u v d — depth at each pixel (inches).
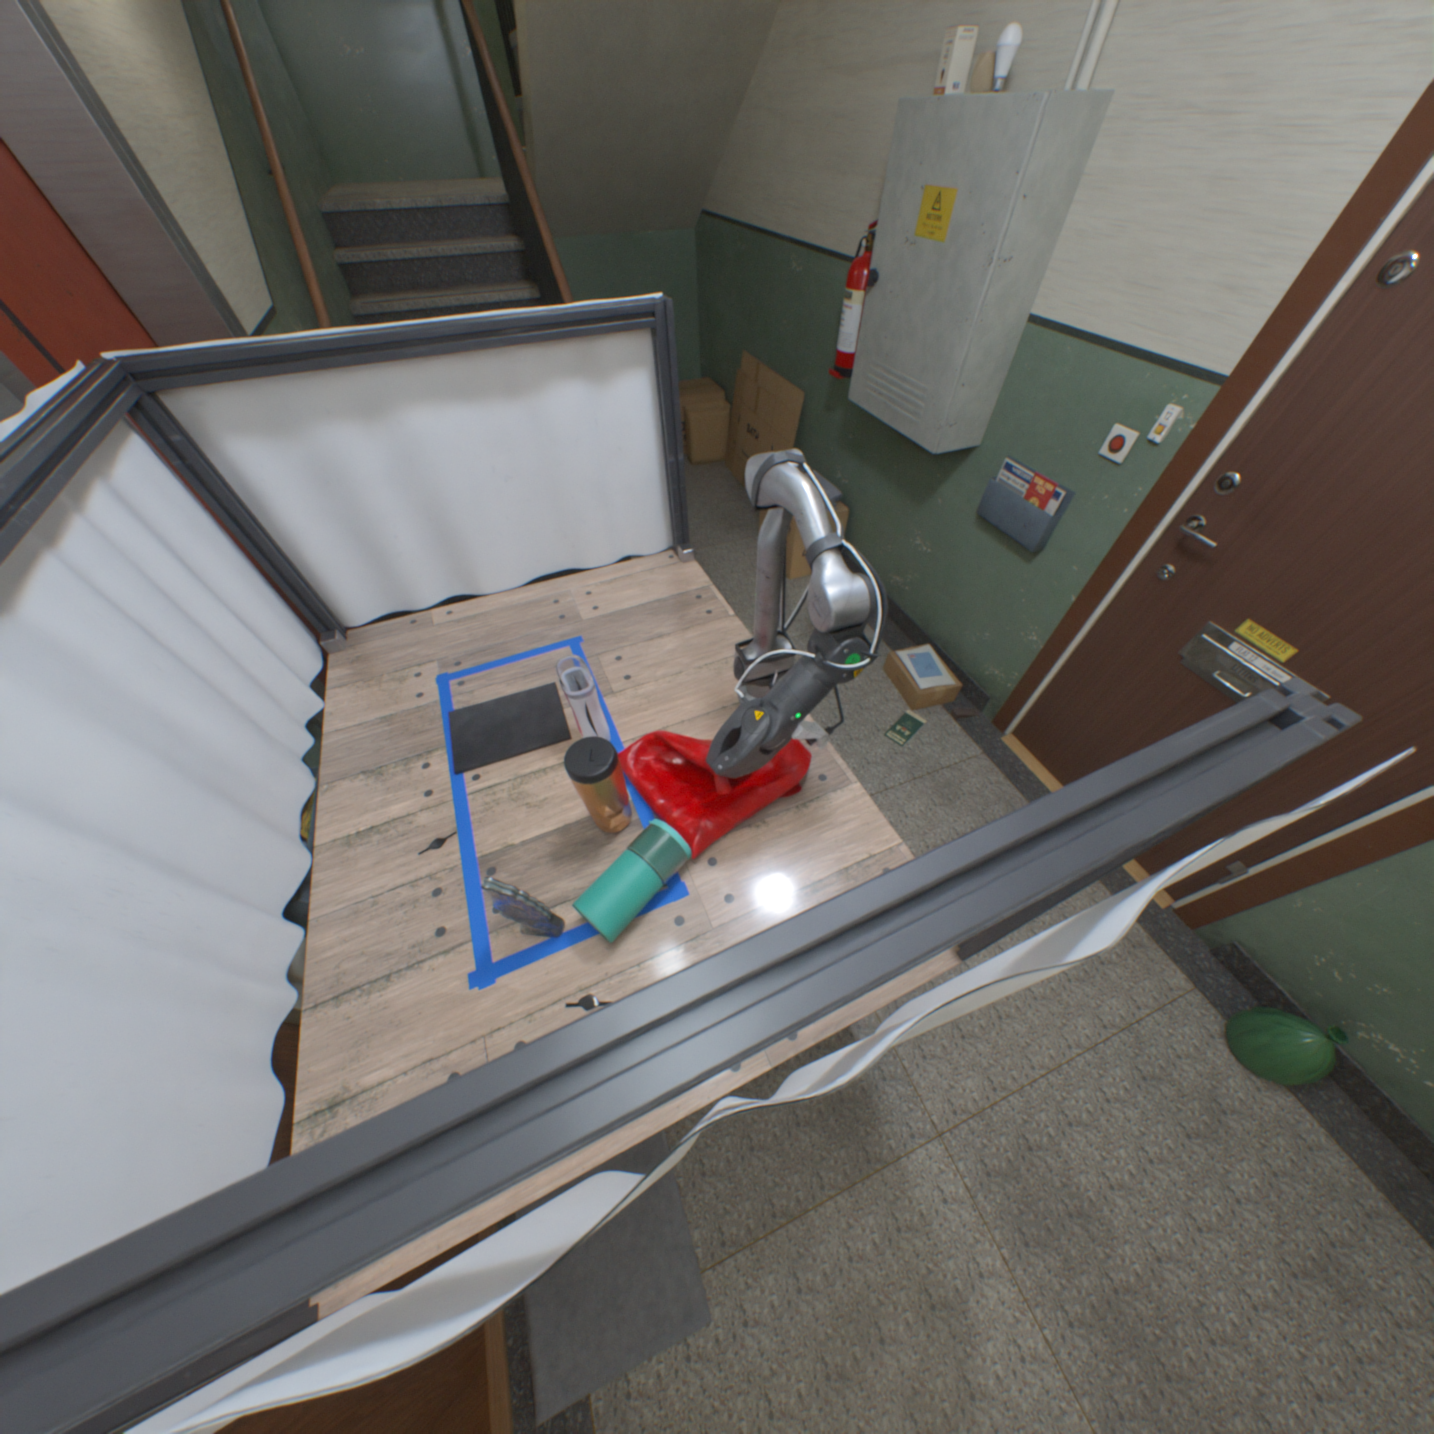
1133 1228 47.16
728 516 130.75
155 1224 6.34
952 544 82.42
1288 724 11.84
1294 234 39.36
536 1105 7.36
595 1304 44.09
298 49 118.76
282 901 30.49
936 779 78.93
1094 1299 44.37
